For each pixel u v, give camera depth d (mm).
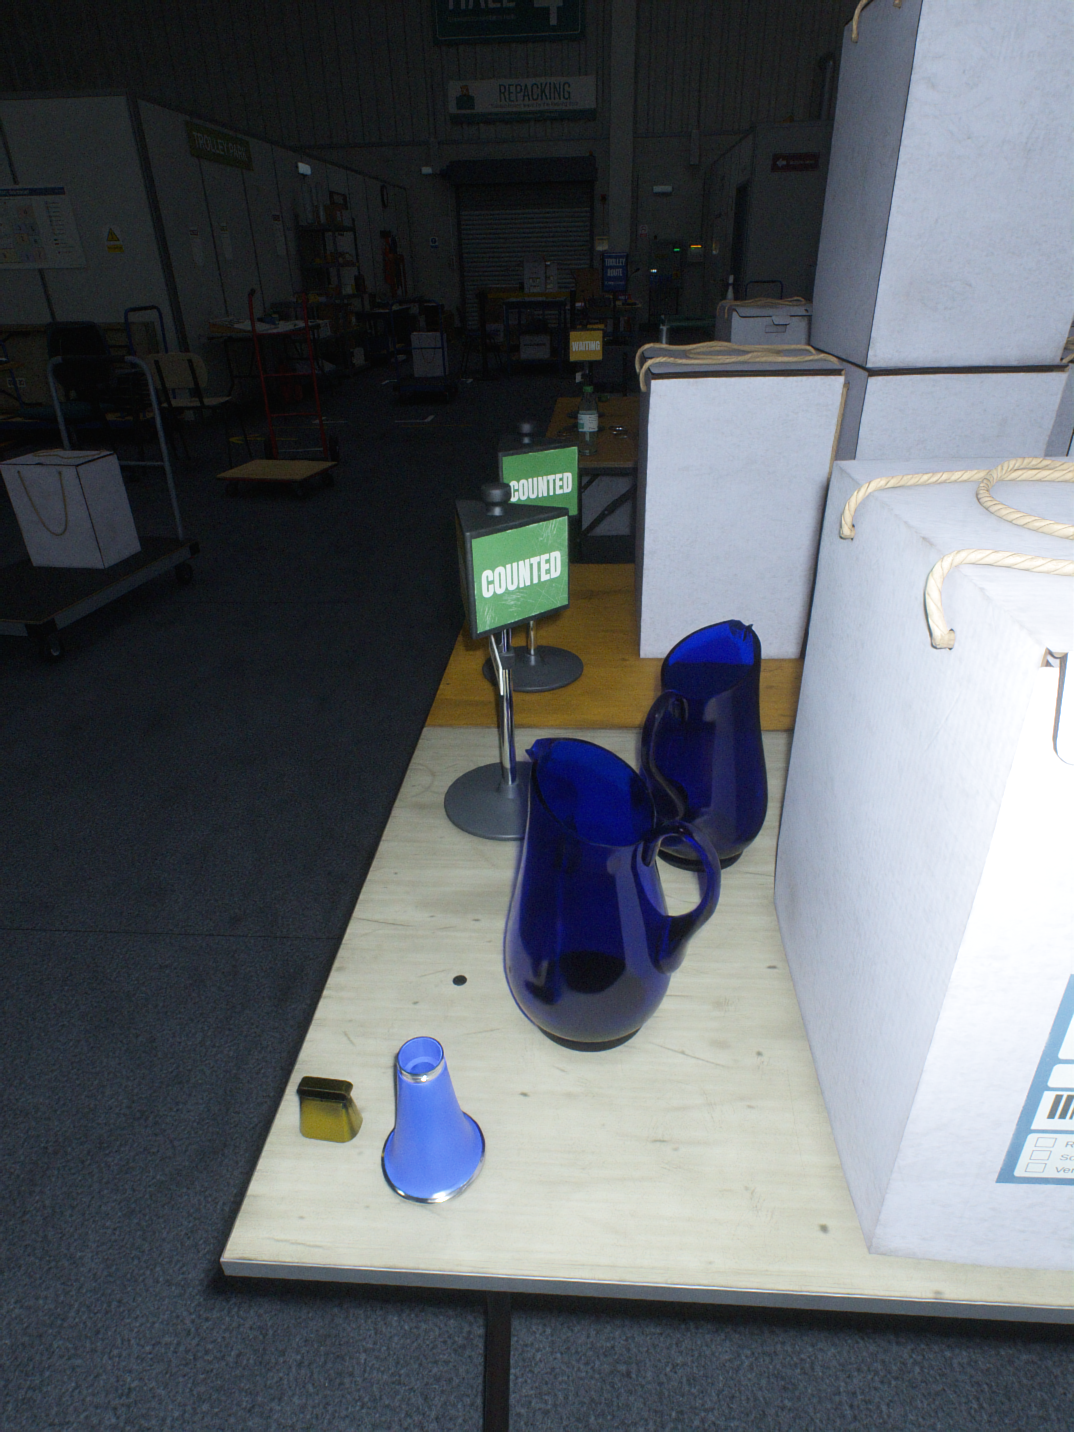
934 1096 442
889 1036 481
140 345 6975
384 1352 1107
